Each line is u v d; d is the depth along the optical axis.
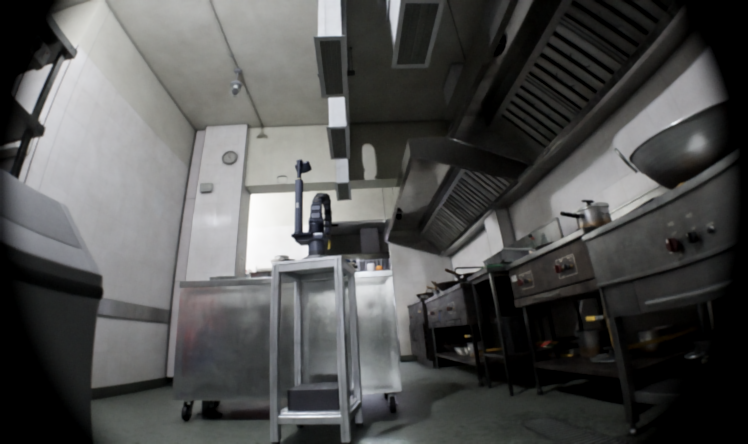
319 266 1.722
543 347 2.364
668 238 0.882
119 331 2.784
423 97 4.432
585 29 1.748
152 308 3.354
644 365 1.300
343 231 8.392
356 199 6.396
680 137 0.943
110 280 2.742
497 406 1.856
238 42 3.352
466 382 2.816
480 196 3.787
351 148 4.697
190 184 4.370
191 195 4.308
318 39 1.980
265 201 6.309
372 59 3.743
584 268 1.517
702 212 0.789
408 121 4.917
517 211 3.520
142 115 3.370
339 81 2.342
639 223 1.035
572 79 2.037
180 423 1.814
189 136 4.506
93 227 2.575
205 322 2.093
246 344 2.055
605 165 2.192
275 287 1.712
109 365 2.575
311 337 2.089
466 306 2.769
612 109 2.032
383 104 4.511
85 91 2.489
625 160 1.254
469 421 1.624
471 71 2.246
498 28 1.795
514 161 3.157
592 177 2.336
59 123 2.204
